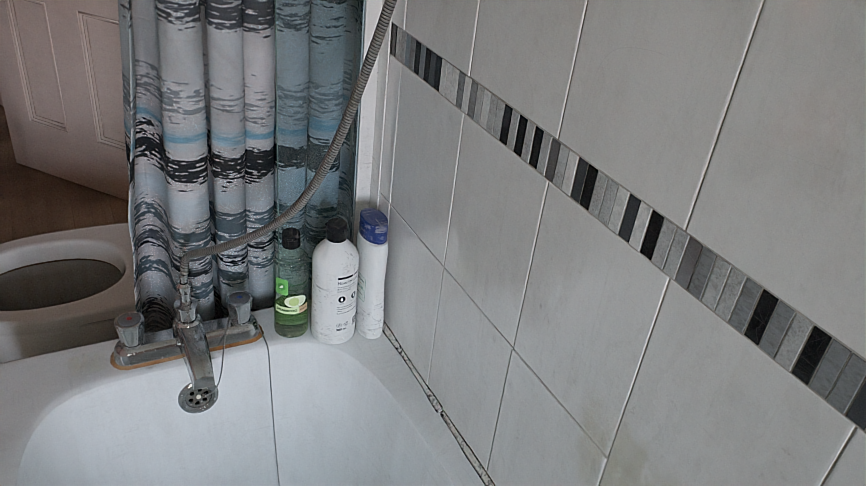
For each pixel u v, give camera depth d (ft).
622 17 2.254
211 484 4.517
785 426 1.962
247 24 3.796
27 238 5.807
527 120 2.808
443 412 3.958
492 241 3.193
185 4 3.503
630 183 2.344
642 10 2.174
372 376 4.200
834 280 1.761
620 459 2.633
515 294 3.095
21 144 9.242
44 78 8.580
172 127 3.814
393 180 4.060
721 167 2.007
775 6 1.779
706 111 2.021
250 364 4.284
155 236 4.463
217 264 4.635
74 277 6.000
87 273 6.018
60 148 8.987
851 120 1.657
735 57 1.906
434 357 3.961
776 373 1.960
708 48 1.979
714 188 2.041
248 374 4.307
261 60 3.908
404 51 3.664
